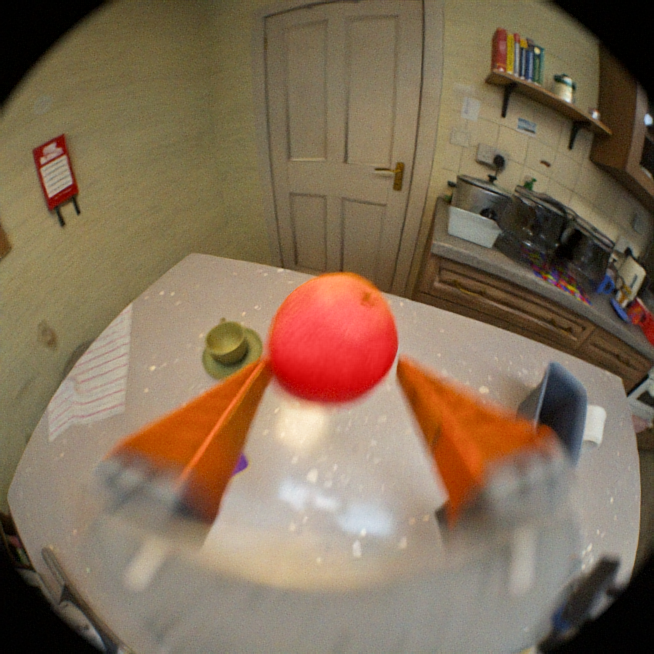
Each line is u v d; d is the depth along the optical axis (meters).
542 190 0.656
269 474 0.342
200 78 0.729
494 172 0.738
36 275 0.449
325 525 0.284
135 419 0.381
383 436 0.392
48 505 0.151
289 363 0.102
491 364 0.491
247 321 0.586
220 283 0.702
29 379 0.455
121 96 0.421
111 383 0.430
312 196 1.254
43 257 0.464
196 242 1.407
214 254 1.613
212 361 0.490
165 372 0.471
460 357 0.508
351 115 0.834
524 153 0.593
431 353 0.518
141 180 0.832
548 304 0.535
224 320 0.506
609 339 0.437
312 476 0.343
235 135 1.076
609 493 0.174
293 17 0.420
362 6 0.320
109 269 0.861
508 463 0.059
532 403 0.329
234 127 1.033
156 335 0.550
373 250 1.359
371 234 1.289
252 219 1.525
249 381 0.102
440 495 0.307
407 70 0.558
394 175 0.982
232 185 1.368
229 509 0.291
